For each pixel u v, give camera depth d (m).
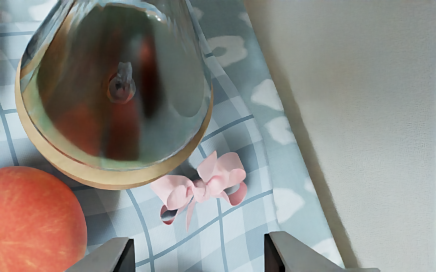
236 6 0.367
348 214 0.410
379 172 0.351
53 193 0.229
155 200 0.309
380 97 0.326
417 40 0.279
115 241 0.156
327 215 0.446
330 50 0.365
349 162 0.385
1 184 0.220
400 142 0.319
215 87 0.340
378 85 0.324
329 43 0.364
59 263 0.223
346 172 0.394
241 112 0.342
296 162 0.348
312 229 0.338
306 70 0.407
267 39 0.459
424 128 0.295
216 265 0.309
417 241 0.332
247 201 0.327
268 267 0.155
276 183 0.338
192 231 0.311
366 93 0.339
